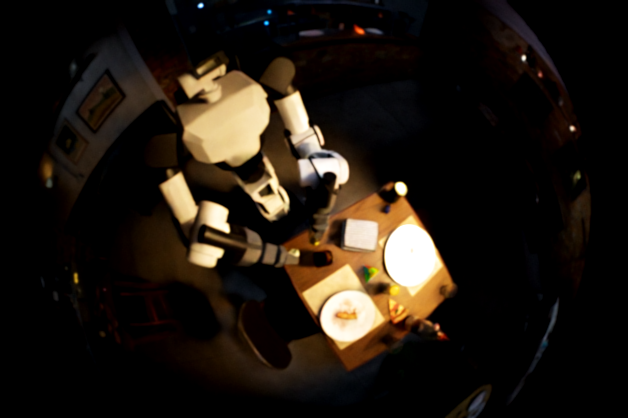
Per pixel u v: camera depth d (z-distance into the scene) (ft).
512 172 4.710
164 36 1.965
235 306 4.592
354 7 7.603
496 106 4.884
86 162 2.409
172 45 2.429
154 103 3.582
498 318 3.455
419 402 1.914
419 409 1.631
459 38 4.322
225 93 1.185
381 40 5.588
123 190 4.088
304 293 2.564
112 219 5.313
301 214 5.024
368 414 2.823
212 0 5.398
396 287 2.135
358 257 2.745
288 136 1.969
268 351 2.136
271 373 3.752
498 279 4.194
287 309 3.284
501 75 3.390
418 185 5.880
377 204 3.057
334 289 2.578
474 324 3.710
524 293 3.405
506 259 4.440
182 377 3.226
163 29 1.725
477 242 4.939
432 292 2.430
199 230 0.857
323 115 7.175
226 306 4.579
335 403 3.207
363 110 7.306
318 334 4.285
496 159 5.934
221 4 5.944
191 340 4.008
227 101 1.174
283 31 10.657
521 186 3.280
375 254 2.749
